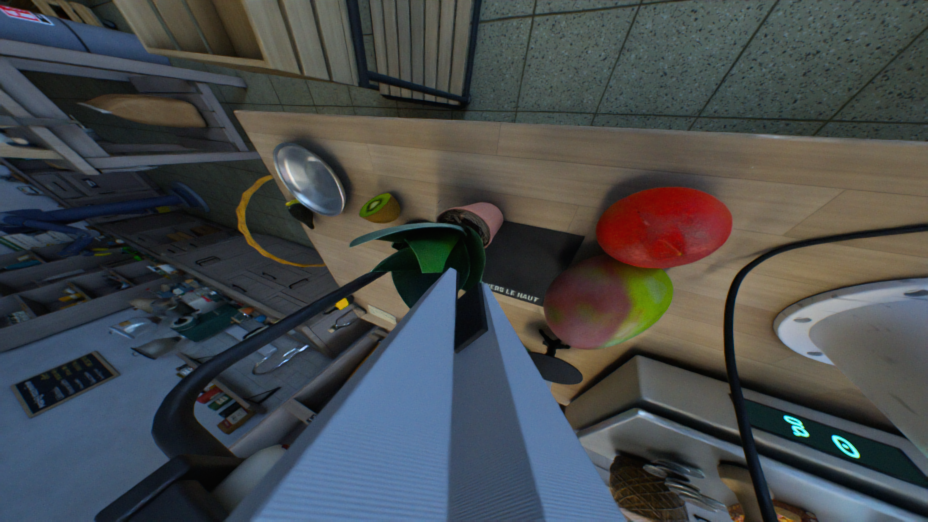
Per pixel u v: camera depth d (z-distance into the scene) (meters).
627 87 0.724
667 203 0.128
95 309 2.057
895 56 0.519
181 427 0.116
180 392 0.130
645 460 0.289
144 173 3.213
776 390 0.245
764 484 0.097
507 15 0.727
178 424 0.117
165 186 3.233
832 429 0.210
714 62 0.625
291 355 1.879
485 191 0.229
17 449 1.283
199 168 2.392
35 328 1.840
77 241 2.198
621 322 0.165
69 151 0.975
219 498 0.080
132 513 0.069
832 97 0.586
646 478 0.267
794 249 0.159
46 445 1.304
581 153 0.174
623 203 0.148
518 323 0.363
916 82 0.529
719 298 0.204
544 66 0.771
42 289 2.143
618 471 0.286
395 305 0.520
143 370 1.709
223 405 1.469
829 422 0.216
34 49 0.859
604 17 0.651
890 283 0.148
